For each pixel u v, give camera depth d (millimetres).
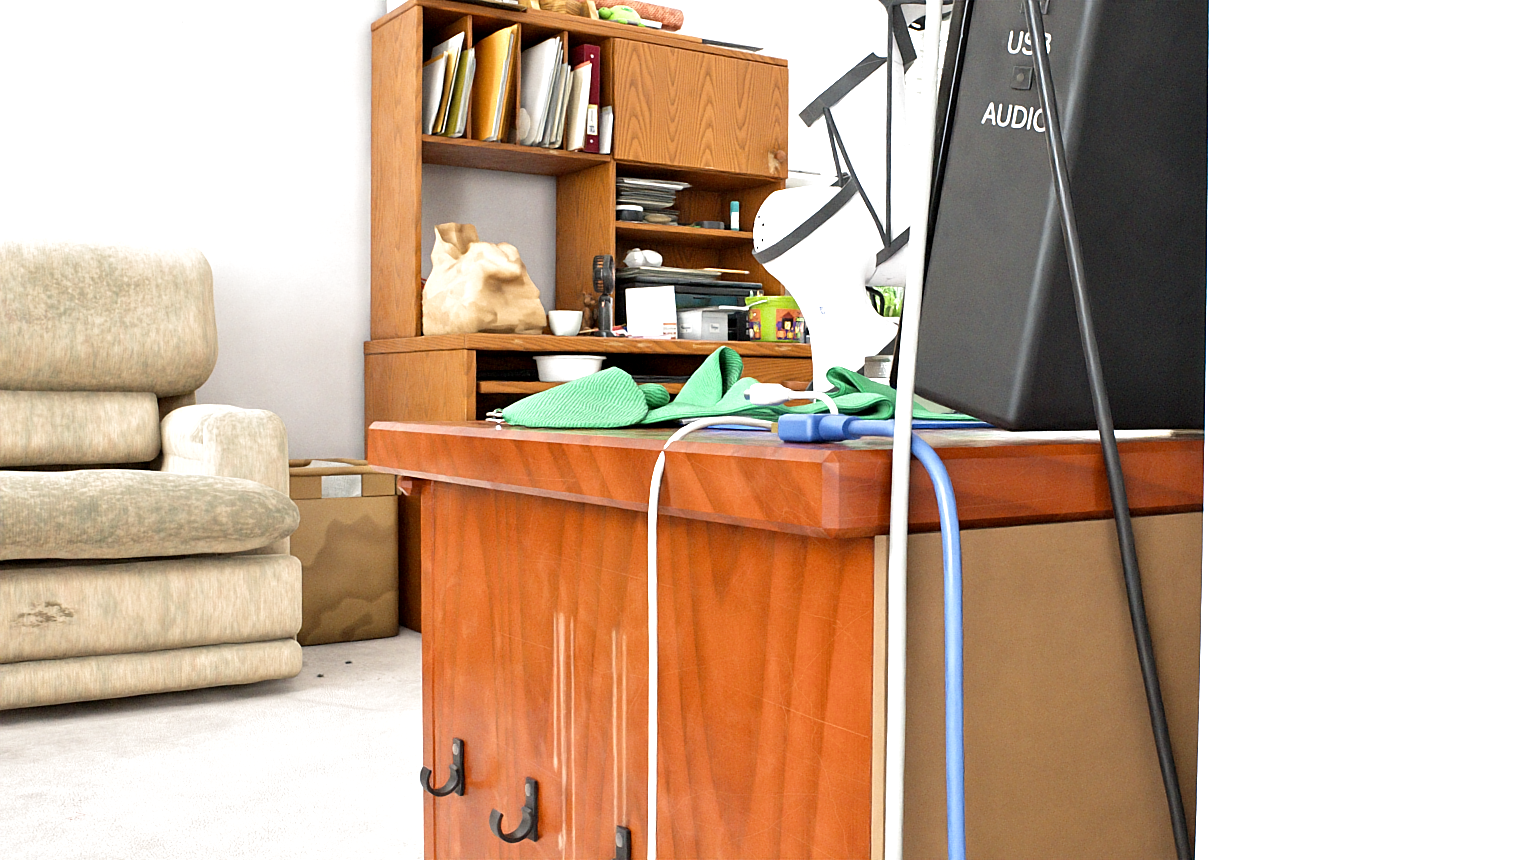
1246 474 417
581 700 657
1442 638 367
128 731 2428
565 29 3720
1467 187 359
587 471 596
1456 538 363
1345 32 388
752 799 541
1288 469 405
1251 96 414
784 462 478
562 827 676
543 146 3685
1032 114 595
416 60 3481
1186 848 558
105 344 3026
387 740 2397
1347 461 390
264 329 3626
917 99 4996
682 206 4344
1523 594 349
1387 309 379
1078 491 529
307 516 3252
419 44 3484
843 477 461
